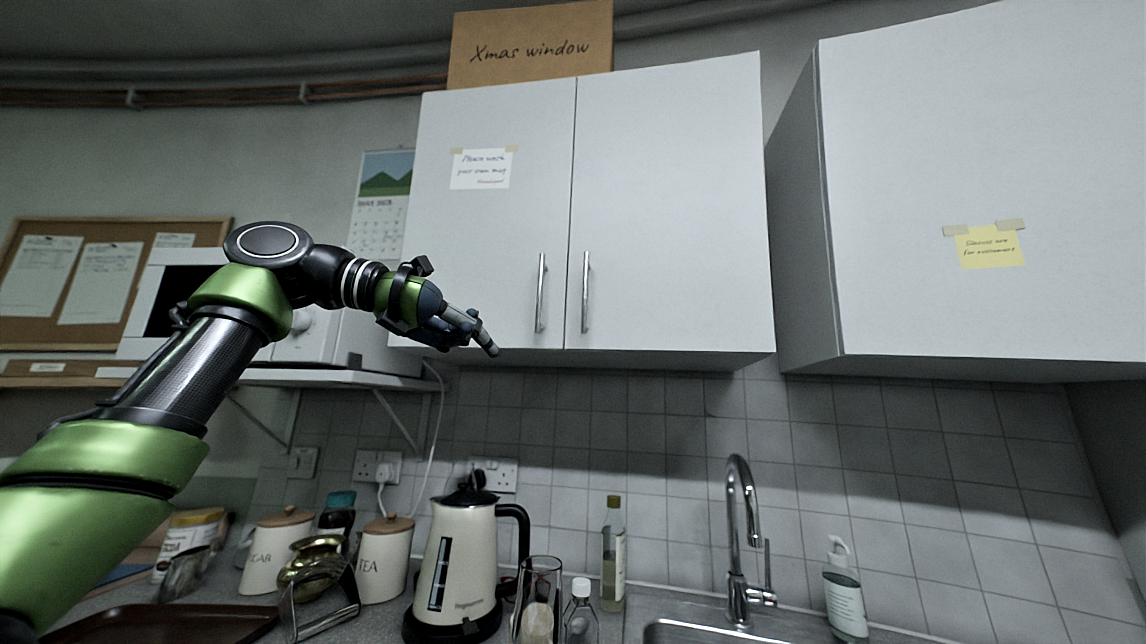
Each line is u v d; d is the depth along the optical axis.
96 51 1.629
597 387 1.059
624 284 0.778
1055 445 0.870
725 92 0.834
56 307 1.449
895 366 0.778
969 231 0.689
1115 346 0.625
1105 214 0.666
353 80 1.489
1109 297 0.640
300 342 0.792
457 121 0.947
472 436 1.091
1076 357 0.629
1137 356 0.620
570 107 0.897
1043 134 0.707
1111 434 0.830
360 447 1.144
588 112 0.885
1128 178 0.673
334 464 1.146
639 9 1.271
